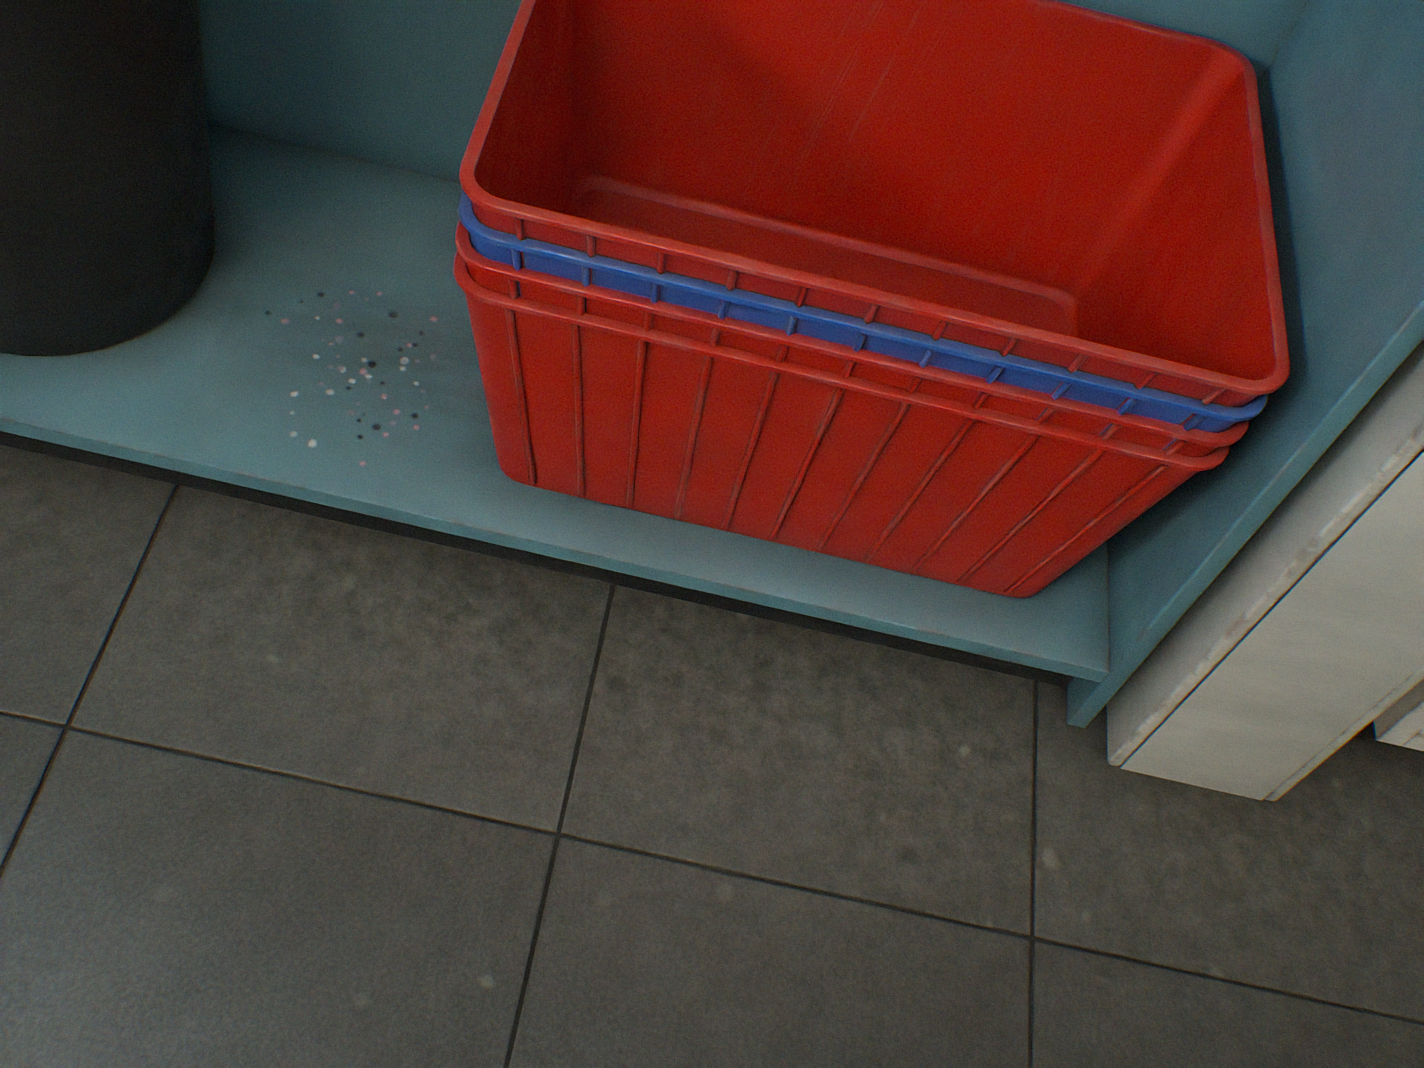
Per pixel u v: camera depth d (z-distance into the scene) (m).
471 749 0.918
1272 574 0.813
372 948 0.838
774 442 0.844
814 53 0.932
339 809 0.881
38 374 0.930
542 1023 0.832
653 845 0.903
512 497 0.941
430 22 0.982
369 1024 0.815
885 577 0.957
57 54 0.757
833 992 0.871
